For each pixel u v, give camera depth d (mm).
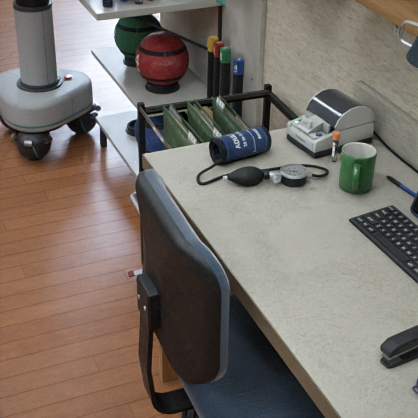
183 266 1596
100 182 3492
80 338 2693
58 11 5151
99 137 3817
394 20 1770
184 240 1586
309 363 1523
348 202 1978
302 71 2599
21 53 3527
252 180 2007
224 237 1848
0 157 3648
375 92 2244
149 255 1749
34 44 3486
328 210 1947
